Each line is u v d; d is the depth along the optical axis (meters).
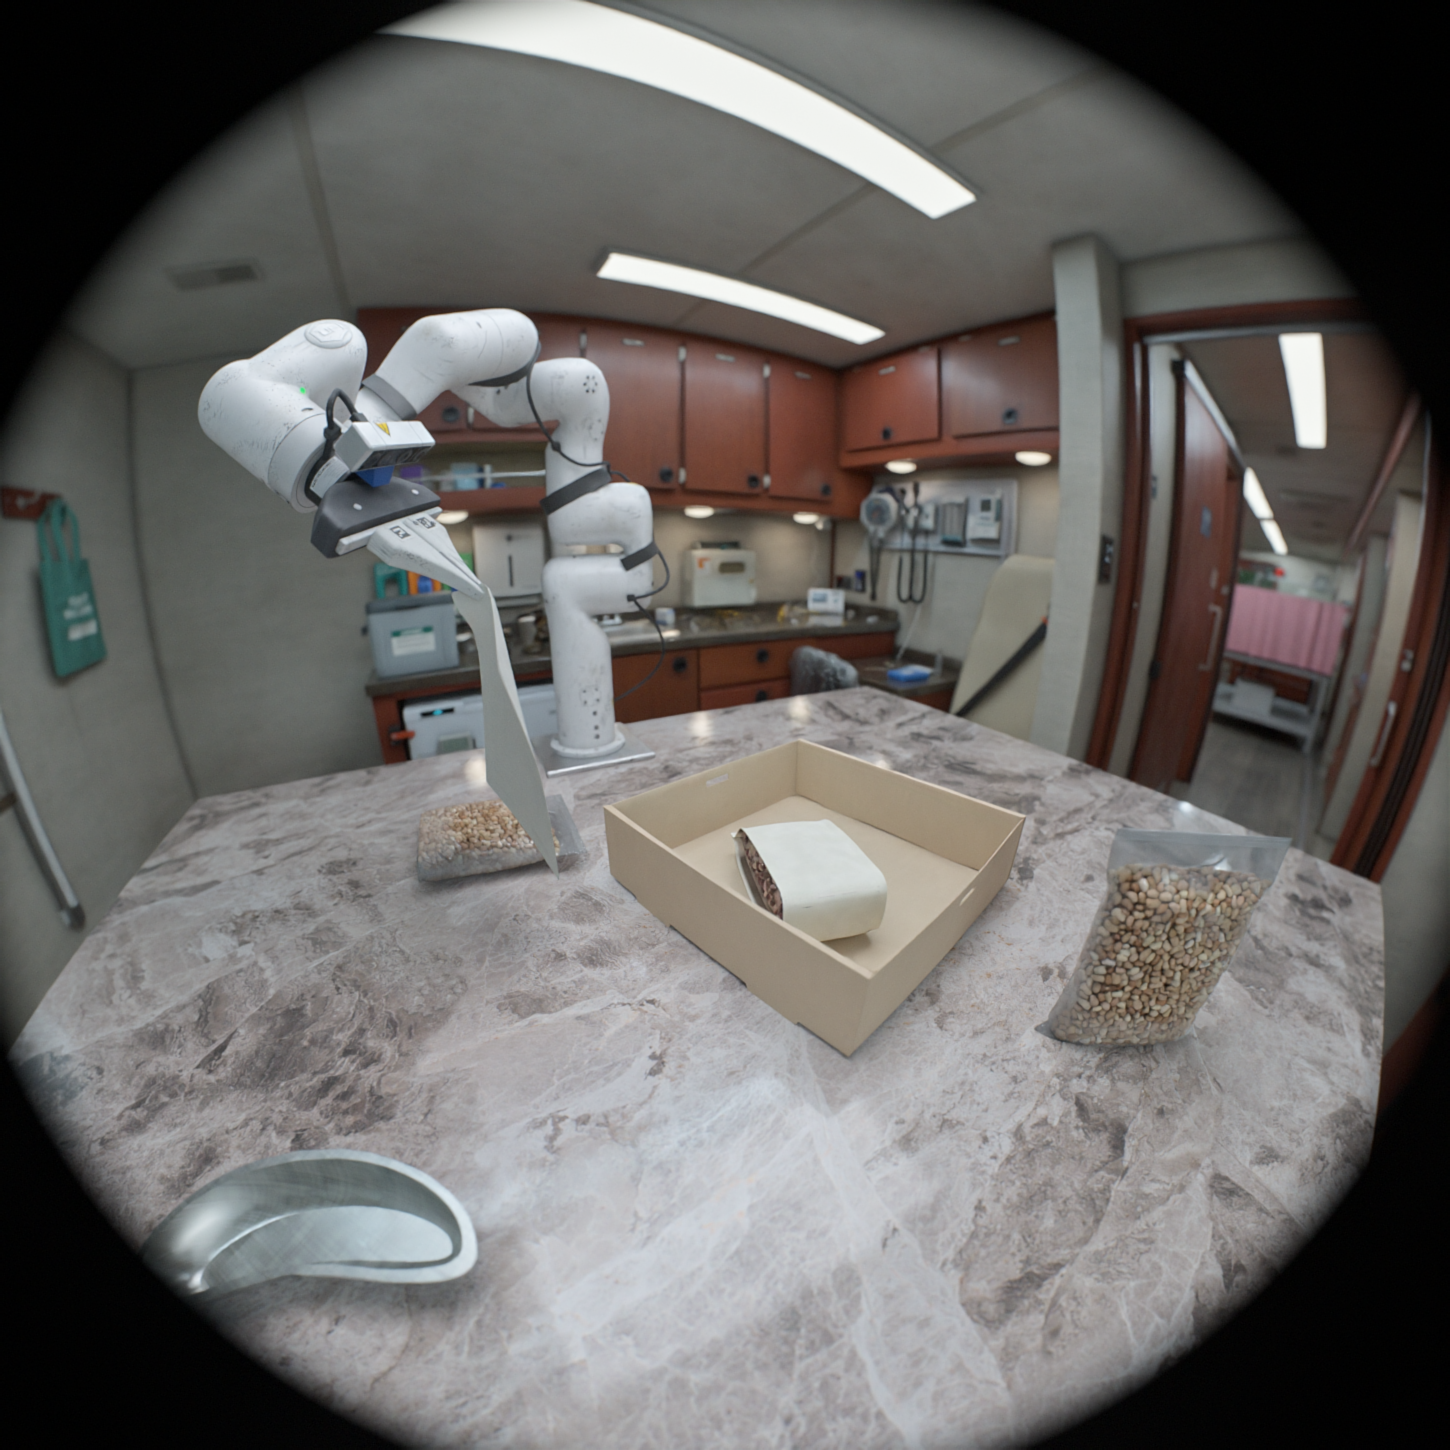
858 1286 0.171
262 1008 0.307
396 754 1.476
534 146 0.663
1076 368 0.974
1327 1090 0.188
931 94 0.504
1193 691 1.986
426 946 0.411
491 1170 0.229
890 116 0.581
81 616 0.855
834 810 0.657
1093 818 0.618
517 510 1.819
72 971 0.269
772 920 0.342
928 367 1.709
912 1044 0.323
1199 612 1.729
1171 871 0.255
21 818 0.610
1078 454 1.050
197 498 1.289
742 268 1.261
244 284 0.836
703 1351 0.144
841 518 2.532
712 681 2.071
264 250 0.737
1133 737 1.628
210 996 0.302
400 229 0.847
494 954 0.411
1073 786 0.716
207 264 0.687
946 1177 0.224
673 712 2.024
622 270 1.220
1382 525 1.854
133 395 1.016
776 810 0.660
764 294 1.398
